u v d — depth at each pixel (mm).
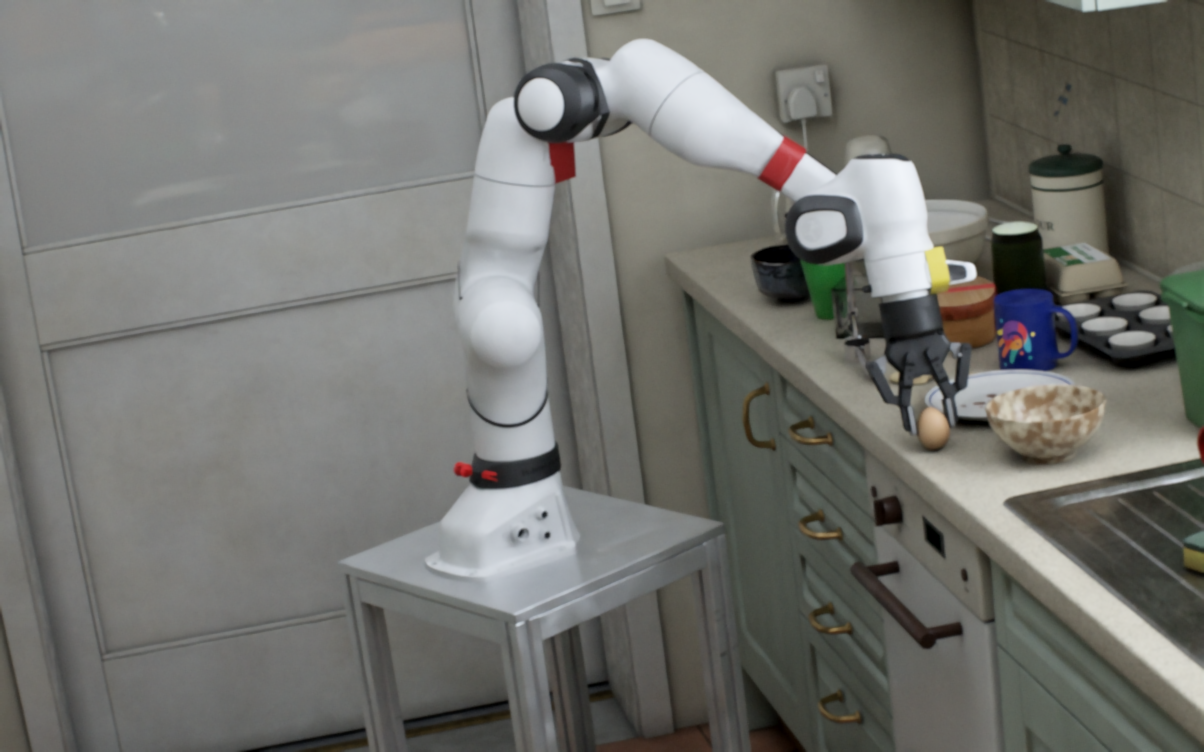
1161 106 3768
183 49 4536
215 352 4683
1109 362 3529
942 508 3127
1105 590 2734
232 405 4715
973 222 3915
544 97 3338
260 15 4552
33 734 4470
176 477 4725
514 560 3552
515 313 3432
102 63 4510
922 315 3220
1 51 4464
